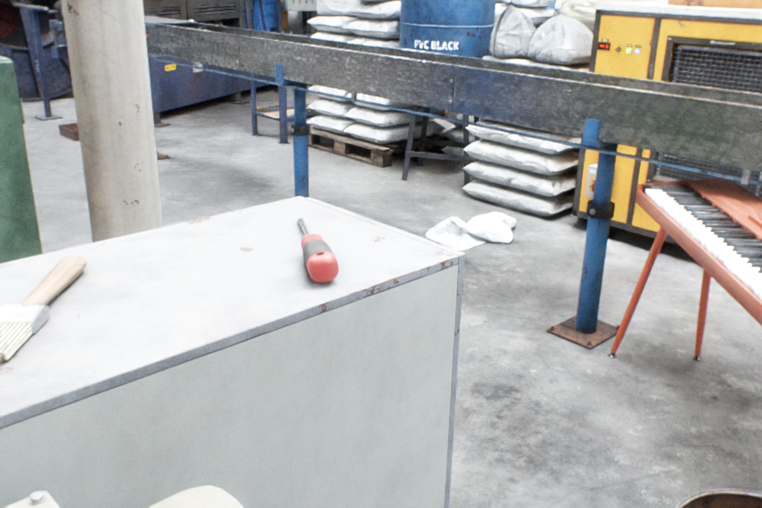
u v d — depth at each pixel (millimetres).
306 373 764
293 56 4103
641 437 2530
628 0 4738
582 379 2881
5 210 1876
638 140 2725
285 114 6485
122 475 645
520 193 4816
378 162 5862
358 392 827
